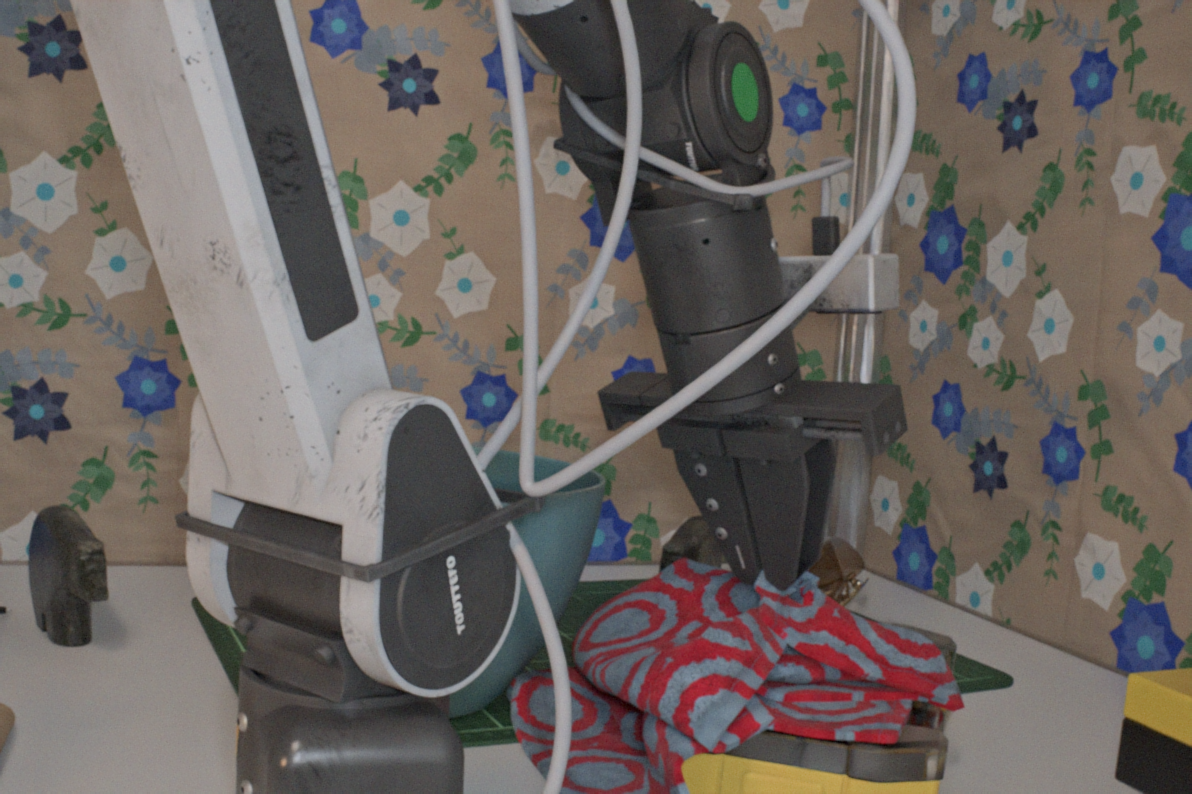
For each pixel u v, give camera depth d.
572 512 0.569
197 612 0.752
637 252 0.510
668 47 0.443
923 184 0.977
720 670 0.497
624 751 0.565
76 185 0.830
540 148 0.940
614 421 0.583
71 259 0.834
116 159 0.837
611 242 0.373
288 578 0.357
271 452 0.347
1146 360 0.744
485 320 0.940
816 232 0.556
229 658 0.664
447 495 0.350
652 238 0.494
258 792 0.357
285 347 0.325
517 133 0.337
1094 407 0.786
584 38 0.430
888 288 0.539
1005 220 0.878
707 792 0.508
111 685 0.609
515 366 0.952
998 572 0.873
